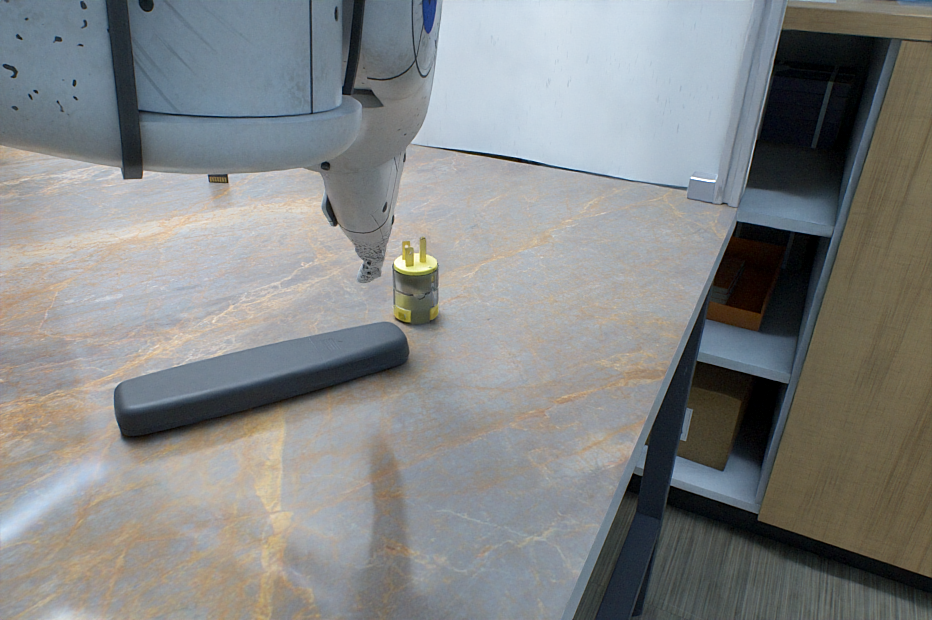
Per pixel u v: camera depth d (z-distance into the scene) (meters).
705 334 1.261
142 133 0.179
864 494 1.159
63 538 0.396
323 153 0.208
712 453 1.341
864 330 1.051
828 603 1.234
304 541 0.399
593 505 0.429
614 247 0.753
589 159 0.956
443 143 1.035
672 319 0.625
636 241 0.768
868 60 1.449
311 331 0.590
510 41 0.943
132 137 0.177
